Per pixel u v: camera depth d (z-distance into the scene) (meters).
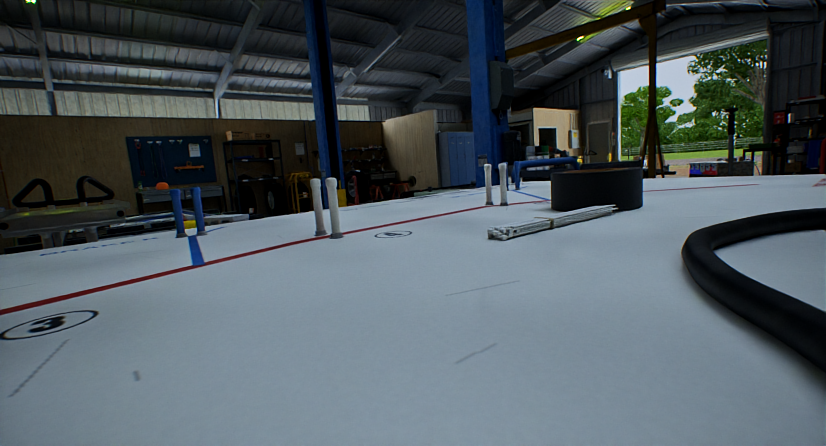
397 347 0.161
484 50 3.475
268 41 8.127
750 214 0.393
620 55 12.865
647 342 0.149
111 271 0.355
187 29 7.157
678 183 0.782
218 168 9.320
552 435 0.103
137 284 0.300
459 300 0.211
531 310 0.189
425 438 0.106
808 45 9.996
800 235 0.294
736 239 0.282
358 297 0.229
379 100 12.515
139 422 0.123
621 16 7.255
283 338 0.179
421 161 11.103
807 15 9.821
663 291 0.201
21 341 0.200
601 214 0.445
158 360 0.166
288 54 8.780
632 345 0.148
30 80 7.410
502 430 0.107
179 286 0.284
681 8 10.918
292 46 8.534
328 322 0.194
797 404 0.108
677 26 11.863
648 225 0.377
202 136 9.051
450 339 0.165
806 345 0.123
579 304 0.192
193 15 6.773
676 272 0.229
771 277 0.209
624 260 0.263
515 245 0.334
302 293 0.245
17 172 7.158
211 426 0.118
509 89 3.520
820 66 9.736
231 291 0.261
